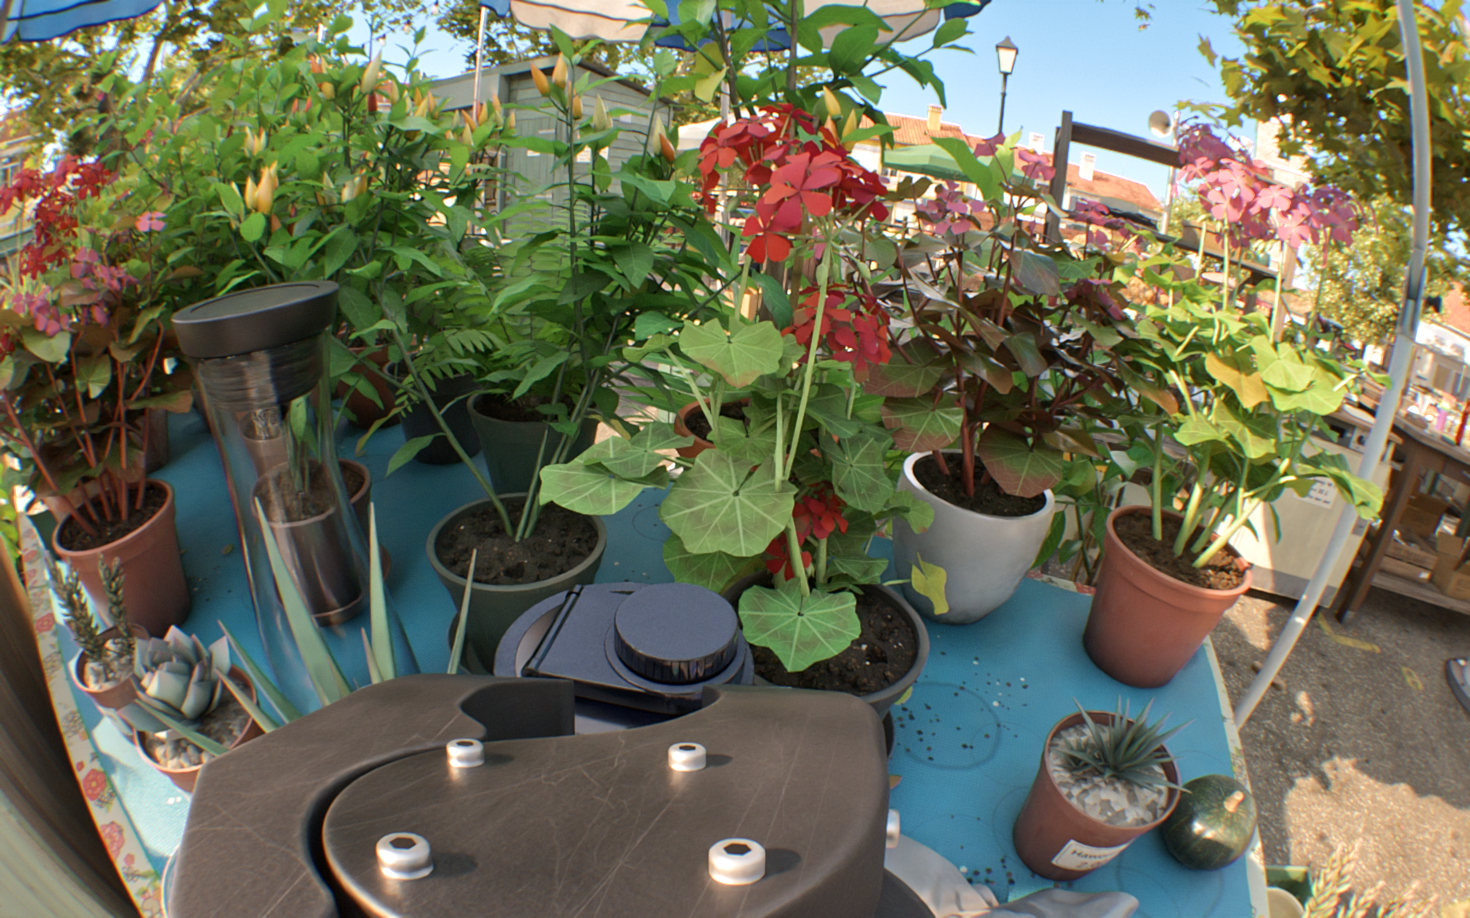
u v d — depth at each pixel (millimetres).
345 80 284
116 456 310
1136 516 467
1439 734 903
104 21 858
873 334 300
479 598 346
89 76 909
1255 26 1547
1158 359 380
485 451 579
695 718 75
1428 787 747
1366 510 234
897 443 370
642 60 340
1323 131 2024
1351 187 2584
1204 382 356
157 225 293
